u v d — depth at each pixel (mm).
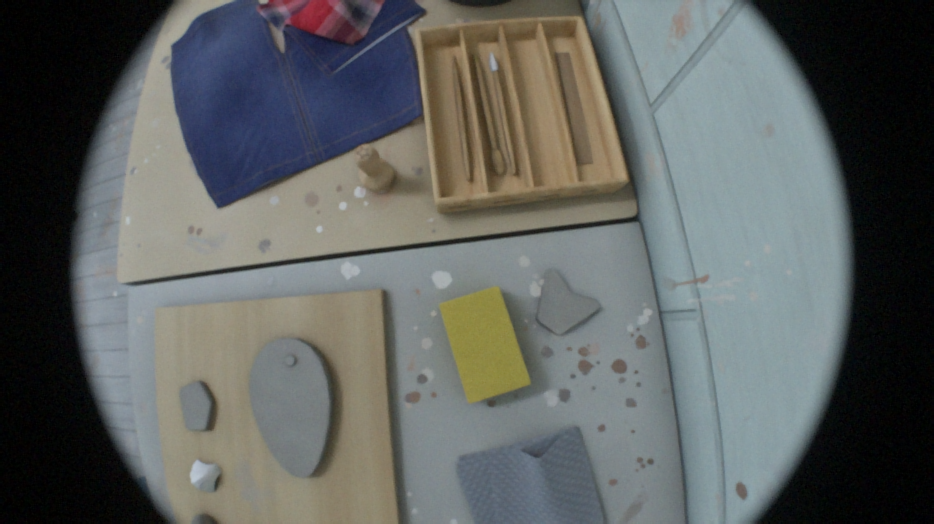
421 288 351
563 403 331
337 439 314
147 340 341
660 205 326
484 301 316
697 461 297
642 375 335
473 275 353
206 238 361
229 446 312
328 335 331
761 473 212
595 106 375
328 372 322
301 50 398
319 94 386
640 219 367
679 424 327
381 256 356
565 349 340
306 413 307
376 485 307
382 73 390
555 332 334
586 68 380
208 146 376
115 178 1170
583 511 291
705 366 282
